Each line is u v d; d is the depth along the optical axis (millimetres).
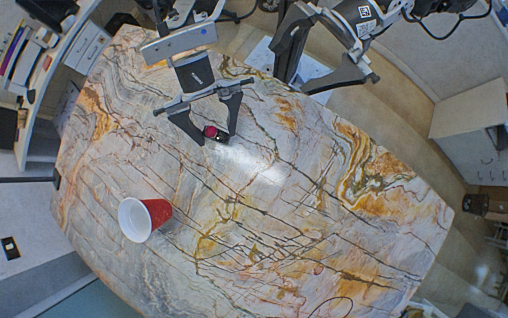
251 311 352
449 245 1101
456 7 108
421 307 874
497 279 1050
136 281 352
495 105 457
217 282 355
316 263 357
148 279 353
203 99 369
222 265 357
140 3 682
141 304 349
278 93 370
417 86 1151
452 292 1074
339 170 365
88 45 573
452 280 1082
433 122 1114
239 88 283
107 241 356
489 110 512
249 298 354
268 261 358
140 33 377
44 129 737
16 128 376
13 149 367
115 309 565
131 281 352
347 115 1137
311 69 655
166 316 349
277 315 352
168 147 365
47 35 300
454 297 1069
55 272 338
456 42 554
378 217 361
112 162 364
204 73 238
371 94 1144
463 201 1098
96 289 577
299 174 364
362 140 367
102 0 726
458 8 110
